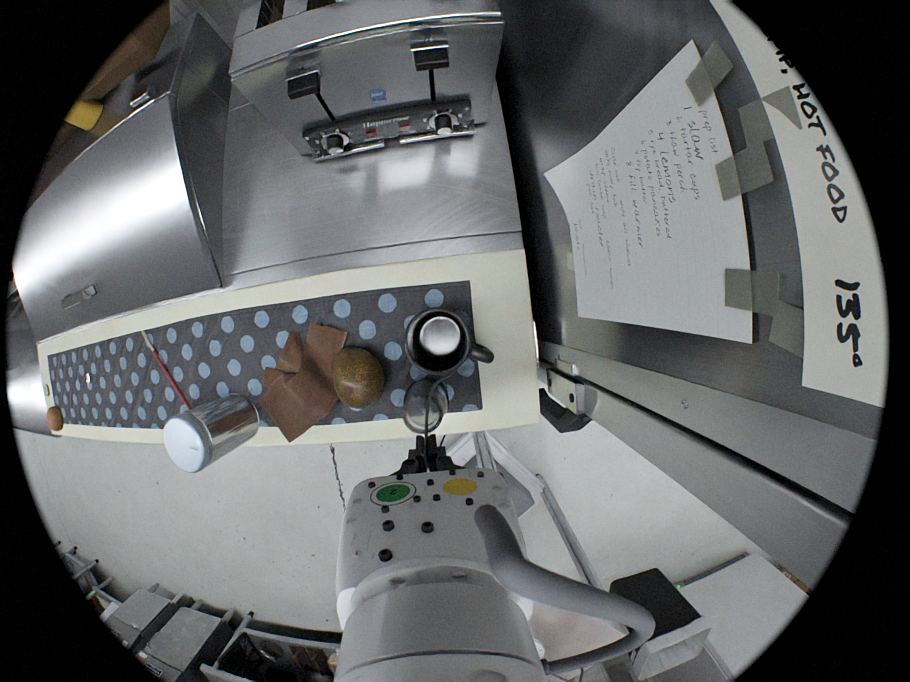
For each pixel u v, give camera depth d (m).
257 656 1.352
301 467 1.458
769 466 0.104
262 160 0.475
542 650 0.516
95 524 1.558
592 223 0.275
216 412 0.405
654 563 1.480
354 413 0.489
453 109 0.396
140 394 0.496
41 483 1.574
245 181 0.478
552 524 1.461
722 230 0.126
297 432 0.493
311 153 0.474
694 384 0.165
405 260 0.485
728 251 0.124
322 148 0.440
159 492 1.498
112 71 0.225
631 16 0.134
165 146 0.345
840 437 0.065
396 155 0.473
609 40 0.169
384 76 0.320
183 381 0.492
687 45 0.103
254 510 1.484
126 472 1.497
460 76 0.338
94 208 0.367
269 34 0.239
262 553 1.506
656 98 0.146
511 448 1.434
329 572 1.504
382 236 0.483
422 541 0.134
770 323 0.106
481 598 0.092
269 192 0.479
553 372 0.435
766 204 0.096
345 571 0.120
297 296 0.479
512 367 0.482
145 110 0.308
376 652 0.071
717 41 0.083
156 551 1.542
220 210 0.476
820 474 0.073
